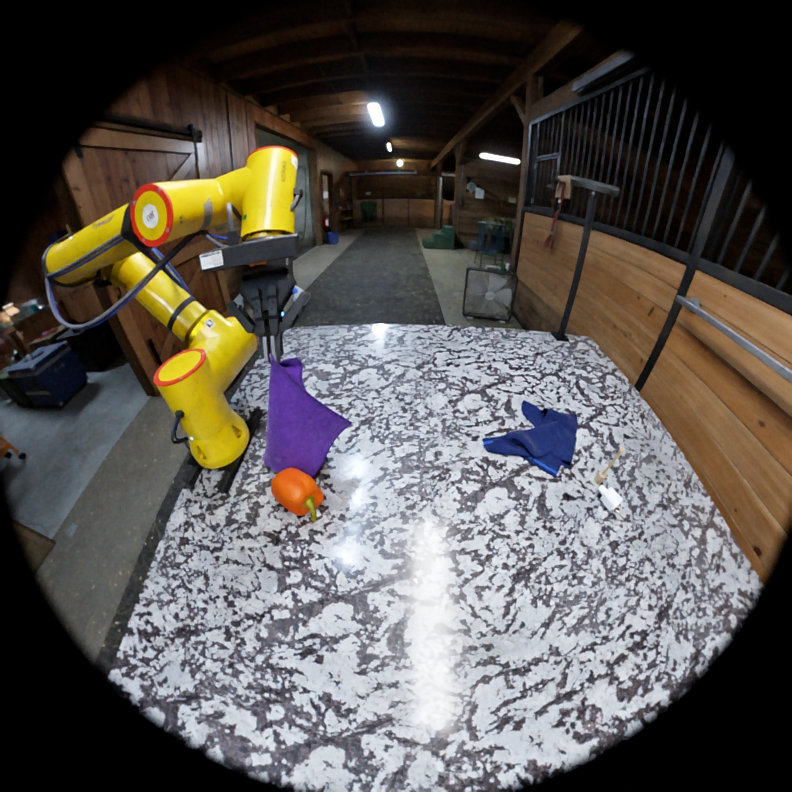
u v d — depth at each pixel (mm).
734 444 498
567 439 561
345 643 280
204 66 1176
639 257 993
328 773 133
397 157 8386
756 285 387
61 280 232
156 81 879
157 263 276
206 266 249
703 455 632
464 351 866
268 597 322
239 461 499
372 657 266
